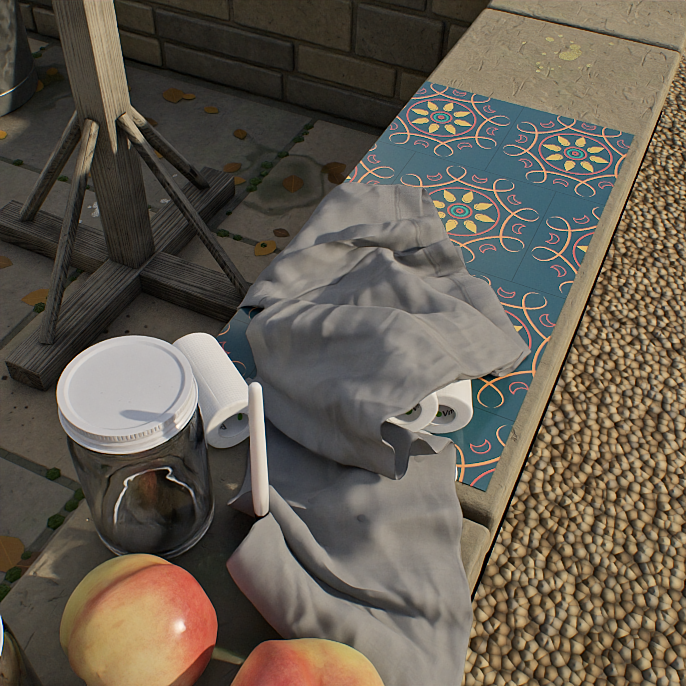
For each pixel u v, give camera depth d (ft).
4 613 1.625
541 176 2.696
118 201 4.486
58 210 5.431
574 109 2.996
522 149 2.802
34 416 4.259
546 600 3.304
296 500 1.721
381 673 1.489
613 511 3.601
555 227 2.514
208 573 1.690
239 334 2.161
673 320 4.439
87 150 4.165
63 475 4.022
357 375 1.774
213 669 1.563
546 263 2.397
